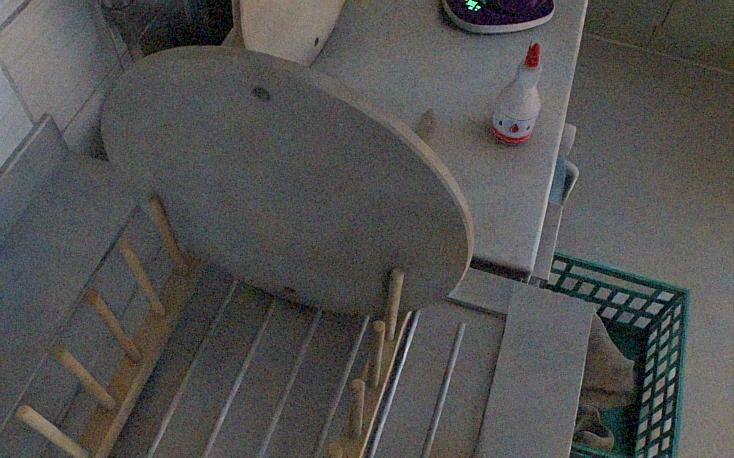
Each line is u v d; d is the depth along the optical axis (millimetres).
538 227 674
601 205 1817
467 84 784
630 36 2161
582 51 2171
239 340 601
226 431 555
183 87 405
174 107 425
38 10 605
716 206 1831
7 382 562
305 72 368
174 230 575
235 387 575
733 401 1510
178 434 551
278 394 574
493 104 767
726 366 1560
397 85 779
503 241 662
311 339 604
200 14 850
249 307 620
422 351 601
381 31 832
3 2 558
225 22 917
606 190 1847
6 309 601
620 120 2001
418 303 540
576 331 610
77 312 610
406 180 411
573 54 822
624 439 1452
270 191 472
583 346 601
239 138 431
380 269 514
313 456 544
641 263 1716
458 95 773
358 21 841
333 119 385
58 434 450
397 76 787
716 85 2110
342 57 803
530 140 738
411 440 556
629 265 1712
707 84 2110
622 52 2177
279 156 433
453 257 466
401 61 802
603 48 2184
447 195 410
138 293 624
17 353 578
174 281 594
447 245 456
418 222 444
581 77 2100
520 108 685
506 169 714
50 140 669
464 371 592
